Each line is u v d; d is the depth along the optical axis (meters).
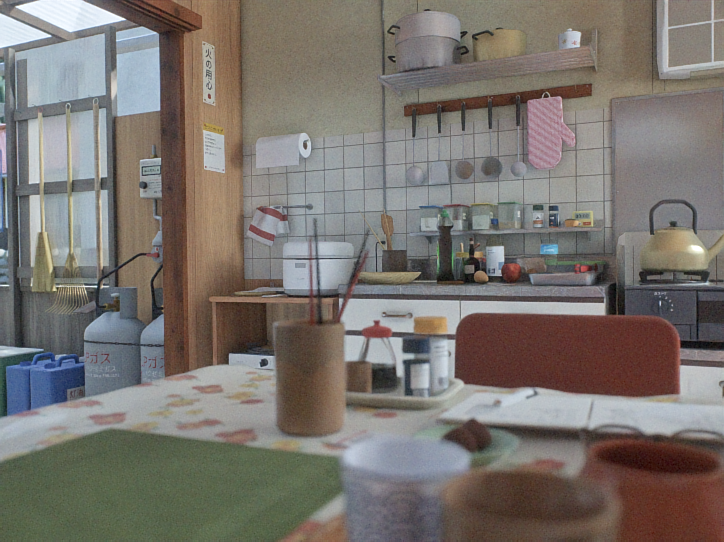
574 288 1.992
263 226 3.037
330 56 2.955
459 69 2.488
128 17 2.613
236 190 3.127
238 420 0.782
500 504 0.299
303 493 0.528
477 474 0.296
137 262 3.579
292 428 0.706
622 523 0.327
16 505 0.509
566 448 0.636
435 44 2.477
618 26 2.432
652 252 2.001
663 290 1.887
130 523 0.472
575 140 2.506
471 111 2.680
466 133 2.691
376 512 0.321
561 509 0.290
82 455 0.639
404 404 0.822
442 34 2.481
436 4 2.735
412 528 0.317
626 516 0.327
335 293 2.621
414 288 2.216
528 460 0.613
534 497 0.297
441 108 2.718
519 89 2.594
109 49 3.605
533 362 1.094
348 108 2.921
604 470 0.346
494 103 2.622
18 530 0.461
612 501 0.258
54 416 0.791
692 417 0.692
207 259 2.930
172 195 2.790
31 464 0.612
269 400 0.890
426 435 0.638
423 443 0.377
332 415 0.711
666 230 2.003
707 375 1.843
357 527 0.329
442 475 0.320
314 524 0.474
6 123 3.982
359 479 0.326
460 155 2.703
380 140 2.857
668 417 0.692
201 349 2.890
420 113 2.758
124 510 0.496
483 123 2.659
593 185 2.482
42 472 0.588
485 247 2.666
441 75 2.564
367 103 2.881
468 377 1.133
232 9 3.104
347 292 0.735
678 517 0.319
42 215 3.854
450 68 2.463
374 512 0.321
